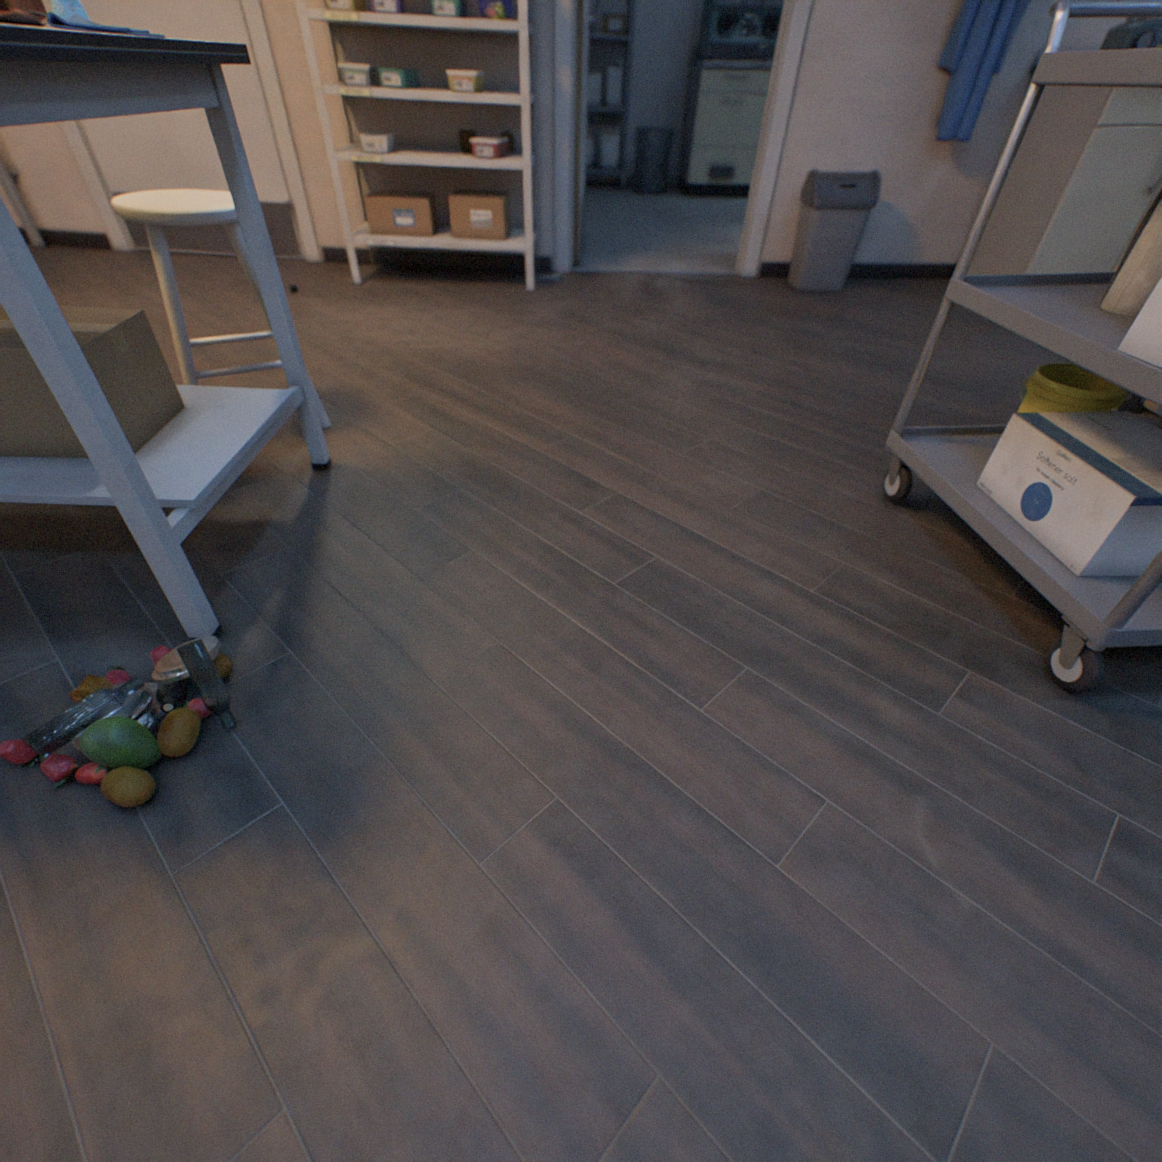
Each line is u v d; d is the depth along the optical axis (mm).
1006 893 863
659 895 841
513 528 1508
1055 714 1109
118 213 1503
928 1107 685
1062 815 958
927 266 3445
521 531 1500
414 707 1075
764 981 768
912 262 3444
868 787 981
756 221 3296
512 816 923
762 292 3225
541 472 1726
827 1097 687
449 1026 723
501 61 2904
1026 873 886
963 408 2134
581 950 787
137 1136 651
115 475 943
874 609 1313
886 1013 749
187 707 1023
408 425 1926
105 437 905
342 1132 654
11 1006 734
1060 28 1118
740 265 3465
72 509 1508
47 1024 721
